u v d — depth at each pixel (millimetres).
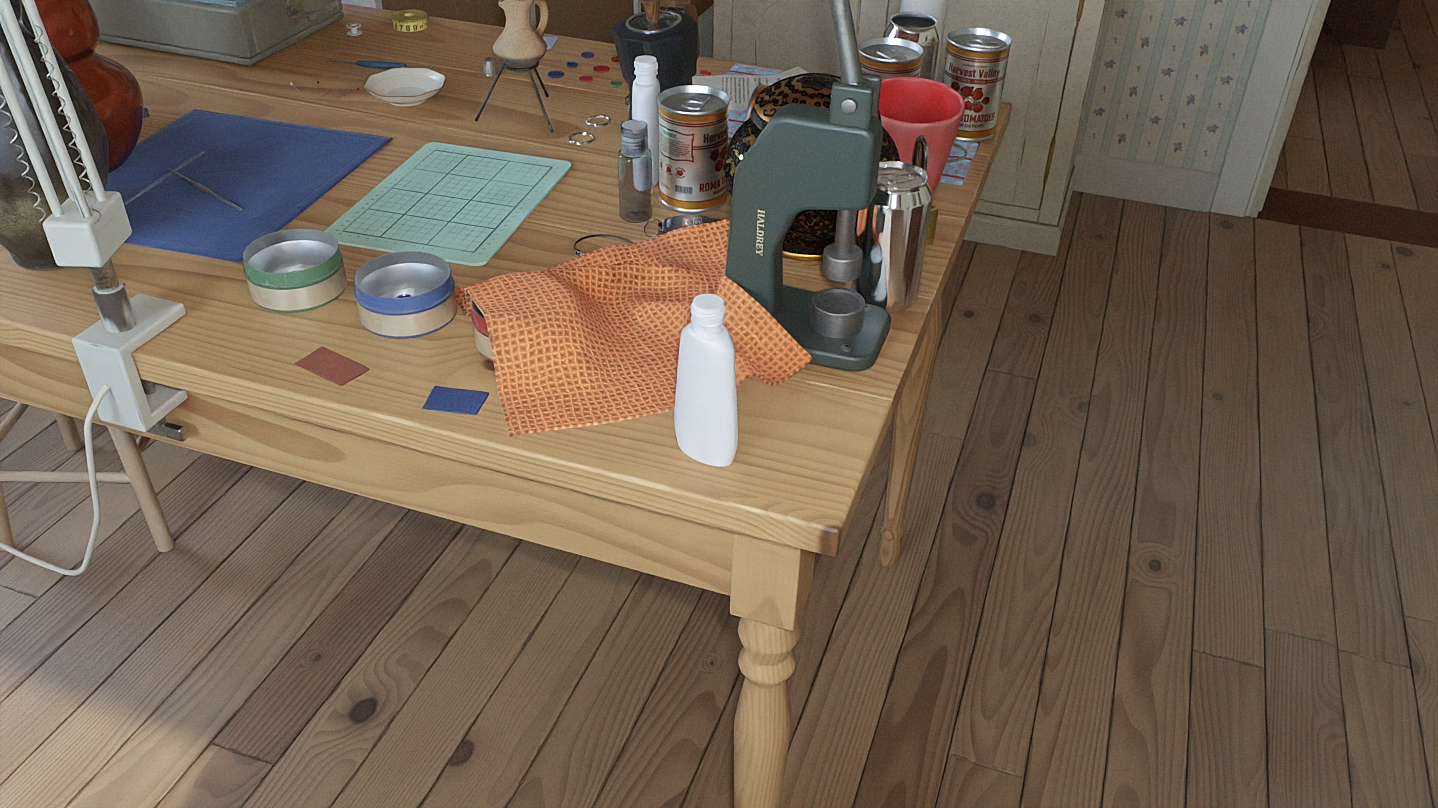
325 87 1475
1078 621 1809
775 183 953
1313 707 1685
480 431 922
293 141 1340
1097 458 2132
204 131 1357
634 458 899
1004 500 2033
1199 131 2841
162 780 1545
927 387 1681
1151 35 2756
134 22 1536
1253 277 2674
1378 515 2023
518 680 1692
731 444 878
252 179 1261
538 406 945
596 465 891
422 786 1546
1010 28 2498
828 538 846
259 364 988
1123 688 1705
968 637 1778
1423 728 1659
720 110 1169
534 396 955
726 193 1249
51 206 920
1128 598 1851
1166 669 1736
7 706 1635
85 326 1028
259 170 1279
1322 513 2024
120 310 989
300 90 1465
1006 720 1654
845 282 1120
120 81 1223
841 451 912
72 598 1801
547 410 941
